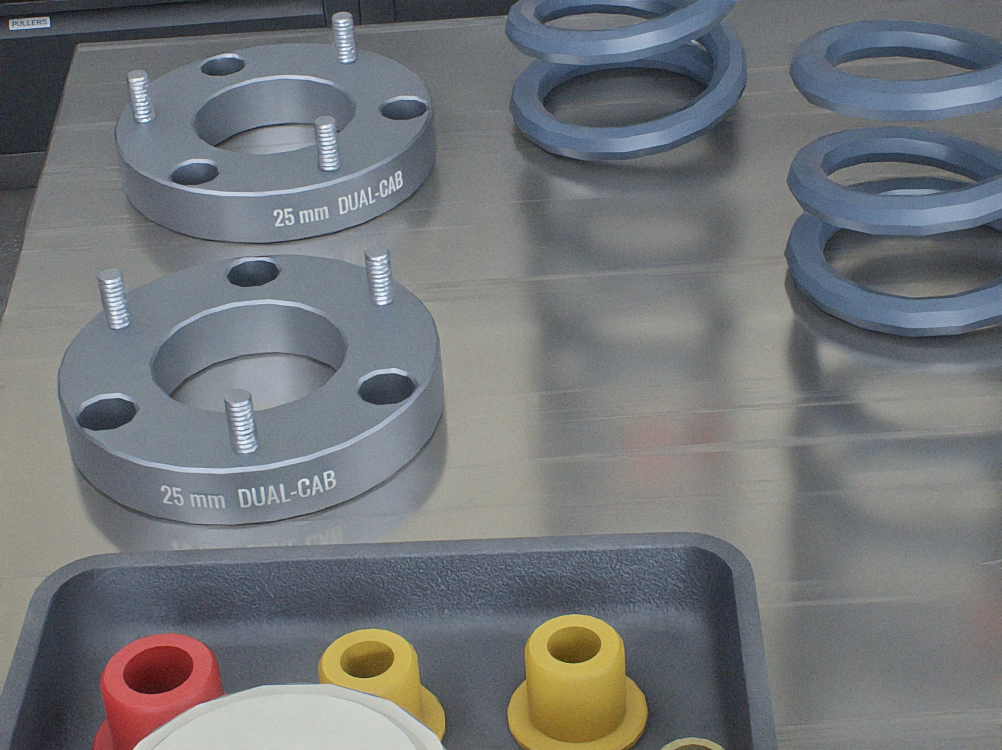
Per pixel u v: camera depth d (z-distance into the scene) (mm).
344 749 363
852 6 1055
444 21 1068
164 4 2589
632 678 662
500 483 753
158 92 965
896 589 695
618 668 627
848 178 916
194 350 815
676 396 791
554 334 830
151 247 901
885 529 721
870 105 762
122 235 911
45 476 772
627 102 985
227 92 966
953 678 660
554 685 623
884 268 855
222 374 820
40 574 726
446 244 890
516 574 679
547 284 860
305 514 745
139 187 913
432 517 739
